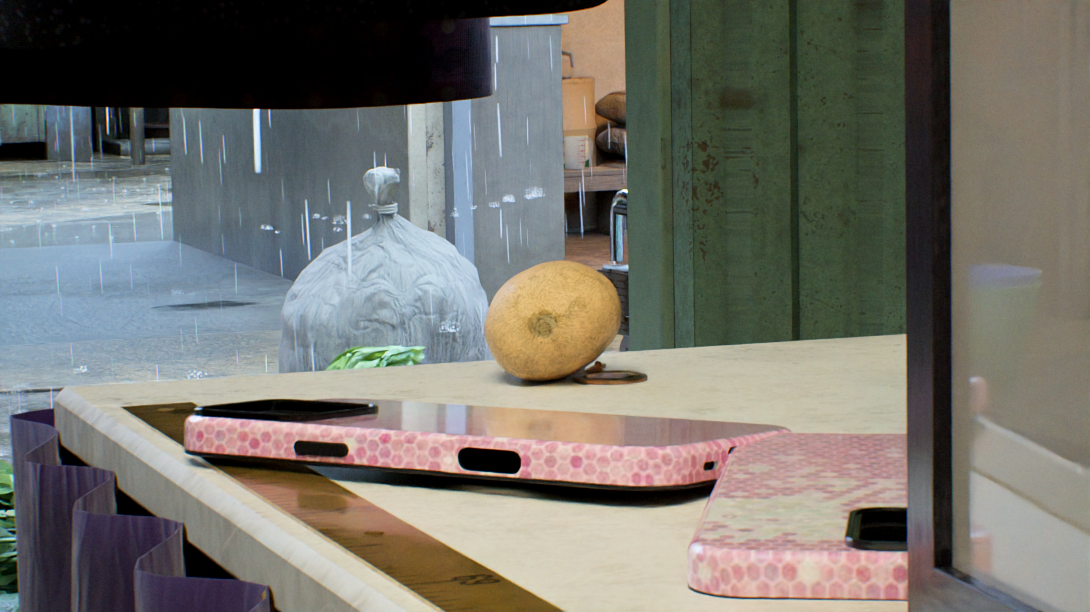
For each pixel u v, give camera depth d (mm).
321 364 5766
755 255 1525
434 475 831
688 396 980
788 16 1518
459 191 8299
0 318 8678
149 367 7476
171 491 856
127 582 826
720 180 1525
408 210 8359
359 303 5752
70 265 10332
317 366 5770
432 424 831
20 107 16937
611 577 683
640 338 1597
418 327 5771
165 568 783
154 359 7637
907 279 614
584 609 649
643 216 1583
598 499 787
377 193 5784
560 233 8783
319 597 705
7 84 1641
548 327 999
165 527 813
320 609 704
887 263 1550
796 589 654
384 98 1735
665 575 684
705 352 1095
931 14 595
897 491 727
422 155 8344
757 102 1517
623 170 11038
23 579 1027
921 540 613
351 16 1520
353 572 695
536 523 754
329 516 763
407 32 1735
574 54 11650
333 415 847
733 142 1522
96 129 18120
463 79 1762
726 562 657
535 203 8748
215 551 807
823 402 960
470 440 797
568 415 861
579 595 664
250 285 9507
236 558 784
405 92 1741
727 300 1533
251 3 1498
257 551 761
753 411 943
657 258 1567
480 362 1079
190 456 873
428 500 791
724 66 1520
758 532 678
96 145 18132
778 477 748
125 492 922
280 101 1706
